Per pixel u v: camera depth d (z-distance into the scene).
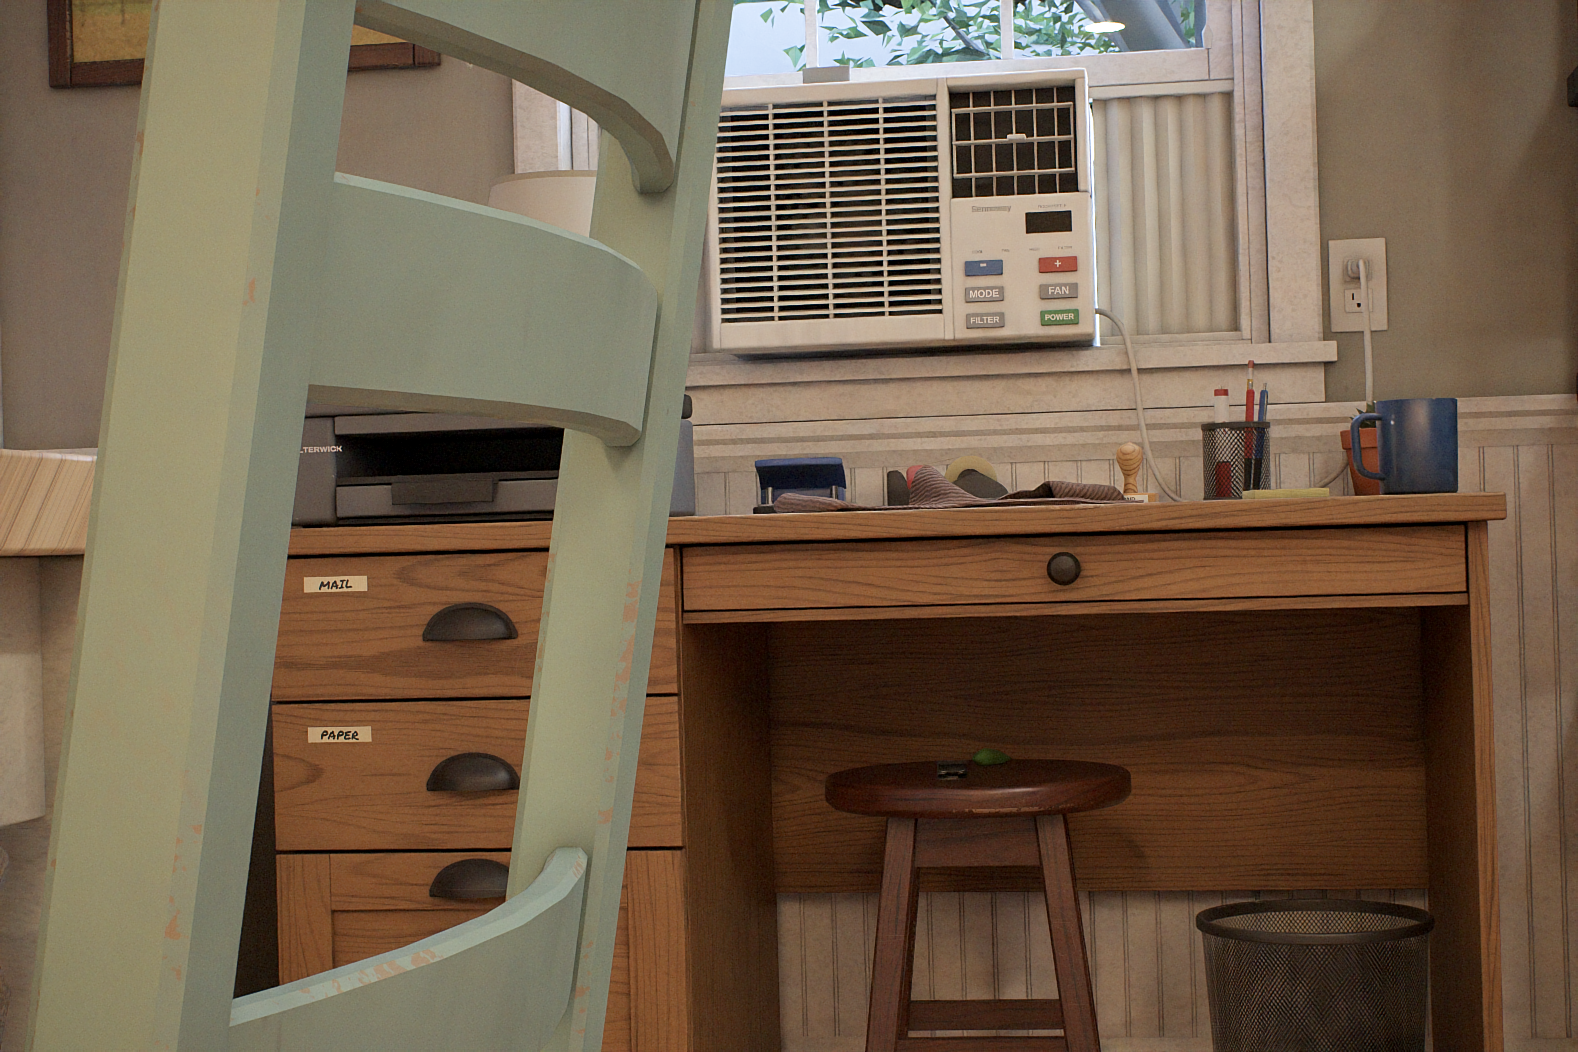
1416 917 2.781
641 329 0.751
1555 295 3.038
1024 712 3.076
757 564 2.590
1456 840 2.667
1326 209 3.081
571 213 2.967
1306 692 3.023
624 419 0.735
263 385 0.510
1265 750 3.030
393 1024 0.611
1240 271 3.142
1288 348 3.053
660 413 0.836
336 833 2.637
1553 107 3.040
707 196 0.858
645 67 0.700
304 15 0.506
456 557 2.618
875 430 3.145
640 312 0.740
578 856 0.814
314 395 0.549
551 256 0.641
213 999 0.525
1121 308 3.185
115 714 0.509
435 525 2.605
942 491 2.651
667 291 0.834
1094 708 3.063
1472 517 2.441
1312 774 3.022
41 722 1.042
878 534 2.532
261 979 2.923
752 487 3.185
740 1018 2.866
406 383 0.578
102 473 0.510
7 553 0.935
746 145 3.083
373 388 0.566
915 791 2.604
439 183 3.258
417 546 2.607
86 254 3.334
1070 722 3.067
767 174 3.078
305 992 0.575
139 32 3.313
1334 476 2.994
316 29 0.513
